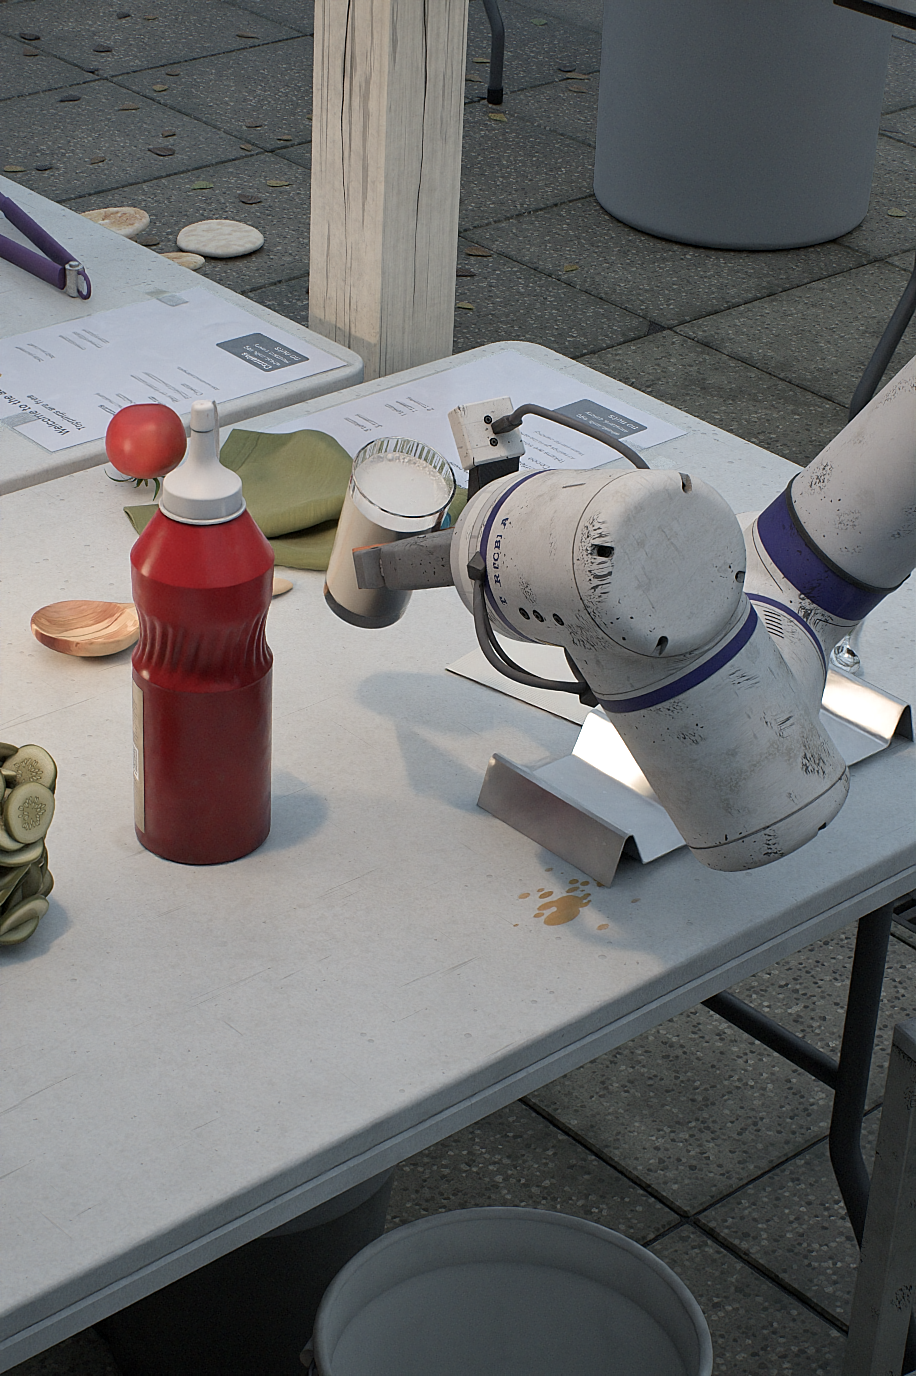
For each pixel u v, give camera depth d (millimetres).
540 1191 2602
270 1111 1508
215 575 1615
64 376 2329
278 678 1912
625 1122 2694
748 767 1532
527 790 1751
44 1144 1476
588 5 5929
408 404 2311
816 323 4458
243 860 1717
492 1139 2664
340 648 1952
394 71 2337
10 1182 1449
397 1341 2173
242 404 2301
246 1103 1513
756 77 4550
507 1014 1593
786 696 1543
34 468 2180
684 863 1736
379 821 1762
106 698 1879
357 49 2347
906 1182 1960
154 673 1656
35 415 2260
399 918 1671
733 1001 2244
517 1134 2672
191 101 5270
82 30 5623
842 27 4546
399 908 1680
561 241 4721
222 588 1617
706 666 1512
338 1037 1567
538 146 5136
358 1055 1554
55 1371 2373
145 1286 1434
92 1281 1403
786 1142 2679
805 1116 2714
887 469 1580
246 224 4727
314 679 1913
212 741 1666
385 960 1633
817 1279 2513
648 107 4647
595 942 1658
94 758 1812
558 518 1508
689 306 4496
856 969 2108
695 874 1726
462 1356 2211
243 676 1657
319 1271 2256
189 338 2410
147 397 2301
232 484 1620
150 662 1659
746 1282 2506
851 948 2963
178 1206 1438
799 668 1579
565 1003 1604
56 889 1681
